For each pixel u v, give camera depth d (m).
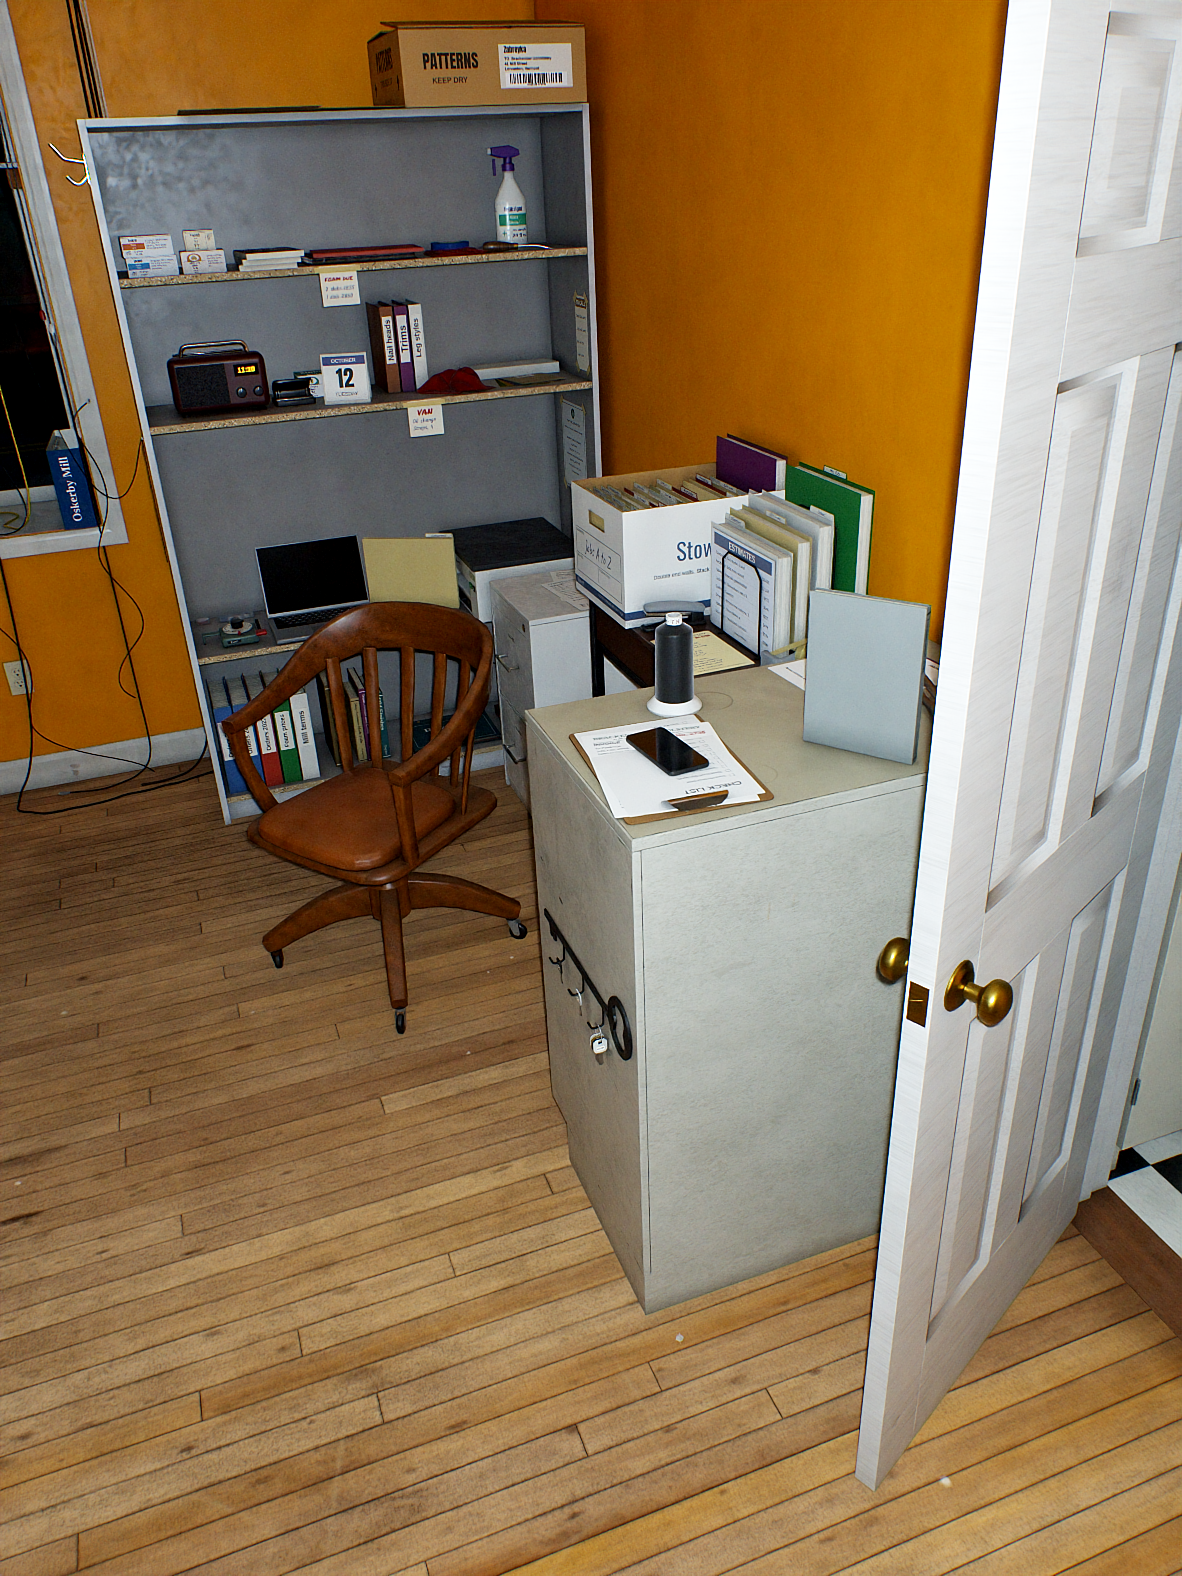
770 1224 2.107
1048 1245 2.150
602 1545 1.752
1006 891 1.436
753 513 2.504
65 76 3.248
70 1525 1.811
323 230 3.470
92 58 3.186
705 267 2.868
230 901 3.359
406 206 3.520
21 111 3.241
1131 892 1.848
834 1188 2.127
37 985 3.043
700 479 2.856
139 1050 2.798
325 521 3.831
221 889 3.418
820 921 1.832
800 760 1.834
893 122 2.096
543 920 2.224
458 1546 1.759
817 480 2.419
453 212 3.572
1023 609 1.218
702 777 1.787
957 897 1.322
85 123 2.858
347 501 3.829
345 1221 2.315
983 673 1.193
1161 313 1.253
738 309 2.755
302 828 2.752
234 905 3.340
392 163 3.459
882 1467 1.785
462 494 3.951
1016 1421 1.895
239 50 3.361
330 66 3.454
